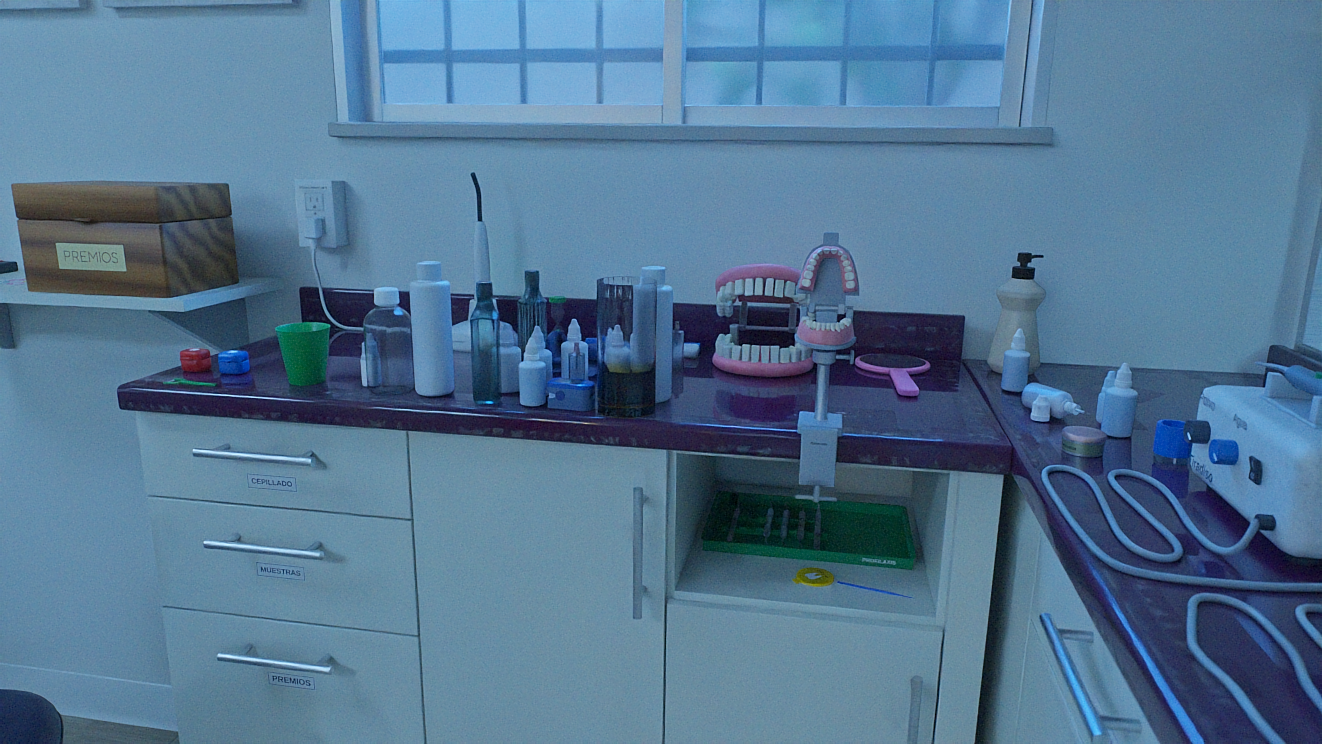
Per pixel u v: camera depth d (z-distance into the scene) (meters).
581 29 1.469
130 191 1.346
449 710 1.230
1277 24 1.234
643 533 1.112
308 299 1.574
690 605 1.125
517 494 1.132
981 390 1.218
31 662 1.944
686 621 1.129
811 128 1.362
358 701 1.256
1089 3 1.271
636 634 1.147
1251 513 0.740
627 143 1.440
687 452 1.095
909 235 1.391
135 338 1.701
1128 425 1.006
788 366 1.261
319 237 1.519
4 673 1.959
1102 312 1.364
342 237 1.549
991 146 1.339
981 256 1.378
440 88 1.537
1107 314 1.364
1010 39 1.369
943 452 0.992
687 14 1.456
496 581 1.168
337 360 1.336
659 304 1.094
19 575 1.893
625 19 1.453
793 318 1.365
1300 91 1.248
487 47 1.505
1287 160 1.270
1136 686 0.572
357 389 1.176
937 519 1.124
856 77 1.430
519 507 1.136
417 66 1.535
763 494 1.422
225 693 1.297
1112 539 0.742
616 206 1.467
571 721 1.197
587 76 1.485
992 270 1.380
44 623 1.911
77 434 1.779
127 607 1.858
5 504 1.855
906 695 1.096
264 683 1.280
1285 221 1.289
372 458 1.160
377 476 1.164
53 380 1.759
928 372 1.308
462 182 1.507
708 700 1.150
